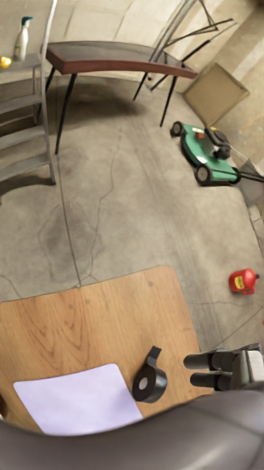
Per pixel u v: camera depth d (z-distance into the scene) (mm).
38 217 1052
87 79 1778
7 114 1189
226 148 1546
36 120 1287
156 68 960
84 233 1138
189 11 975
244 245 1668
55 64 648
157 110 1961
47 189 1136
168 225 1396
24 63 472
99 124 1523
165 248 1317
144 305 380
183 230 1433
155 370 280
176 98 2317
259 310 1473
